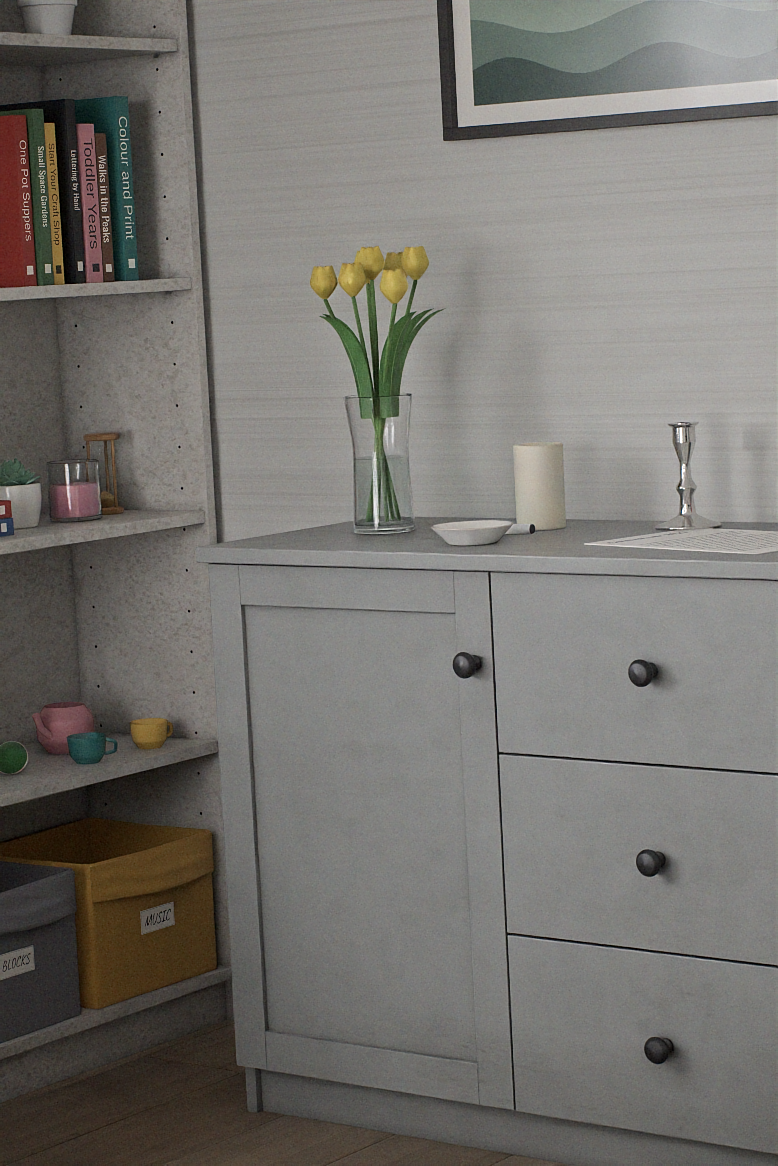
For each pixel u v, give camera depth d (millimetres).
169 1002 4522
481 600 3755
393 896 3910
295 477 4475
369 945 3945
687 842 3611
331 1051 3997
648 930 3661
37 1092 4280
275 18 4393
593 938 3713
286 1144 3967
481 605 3756
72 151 4338
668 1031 3661
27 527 4385
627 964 3686
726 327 3990
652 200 4037
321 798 3965
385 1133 3994
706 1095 3638
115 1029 4426
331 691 3933
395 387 4062
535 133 4113
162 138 4498
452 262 4251
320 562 3892
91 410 4654
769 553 3569
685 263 4017
